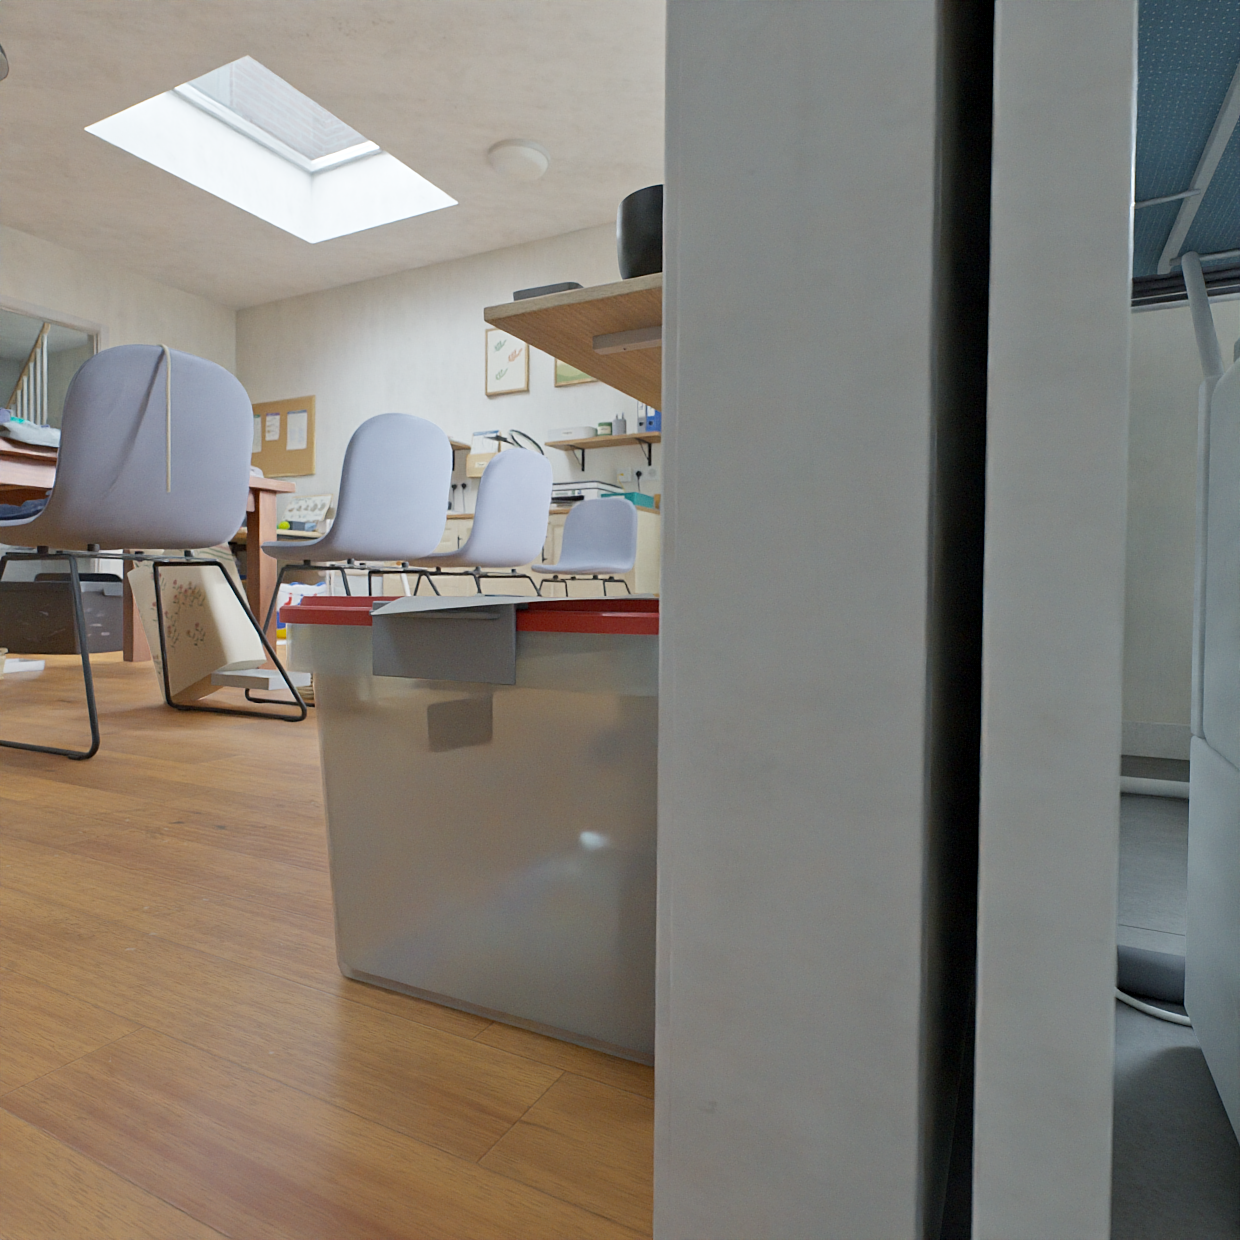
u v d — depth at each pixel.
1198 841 0.533
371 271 5.584
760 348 0.312
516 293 1.154
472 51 3.311
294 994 0.618
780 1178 0.314
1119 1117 0.480
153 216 4.794
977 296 0.532
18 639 3.914
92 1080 0.508
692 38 0.323
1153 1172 0.434
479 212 4.707
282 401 6.124
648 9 3.065
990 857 0.252
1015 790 0.248
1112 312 0.234
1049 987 0.245
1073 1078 0.242
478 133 3.900
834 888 0.302
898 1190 0.293
